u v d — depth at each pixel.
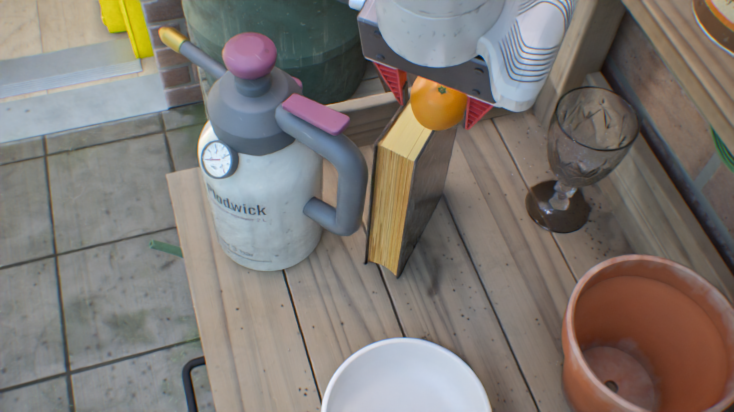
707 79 0.463
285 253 0.792
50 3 2.289
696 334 0.703
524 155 0.926
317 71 1.480
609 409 0.636
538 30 0.423
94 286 1.775
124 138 2.022
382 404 0.737
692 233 0.754
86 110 2.066
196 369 1.675
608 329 0.763
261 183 0.692
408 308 0.805
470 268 0.836
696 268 0.755
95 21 2.255
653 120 0.831
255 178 0.689
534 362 0.778
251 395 0.746
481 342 0.787
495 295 0.819
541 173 0.912
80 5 2.290
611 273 0.703
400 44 0.434
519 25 0.426
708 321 0.692
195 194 0.874
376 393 0.742
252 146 0.665
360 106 0.861
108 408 1.619
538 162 0.921
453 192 0.892
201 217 0.857
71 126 2.033
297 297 0.807
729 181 0.735
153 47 1.895
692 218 0.764
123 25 2.199
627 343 0.772
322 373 0.762
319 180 0.746
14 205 1.888
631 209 0.845
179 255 1.606
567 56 0.853
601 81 0.863
